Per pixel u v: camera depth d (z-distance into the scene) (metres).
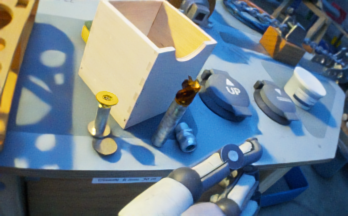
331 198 1.834
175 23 0.411
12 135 0.288
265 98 0.573
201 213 0.115
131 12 0.384
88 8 0.565
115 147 0.339
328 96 0.854
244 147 0.150
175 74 0.363
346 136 2.002
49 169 0.285
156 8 0.416
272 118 0.563
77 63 0.425
